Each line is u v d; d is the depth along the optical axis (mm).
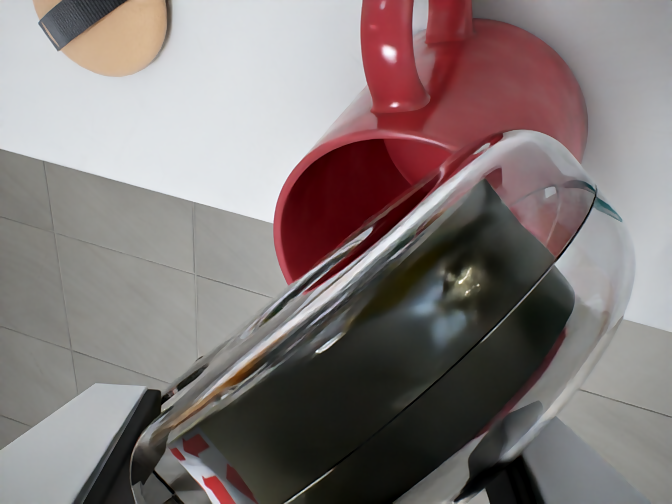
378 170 317
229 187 369
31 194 1535
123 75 349
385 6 216
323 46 317
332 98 327
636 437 1322
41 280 1654
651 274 317
